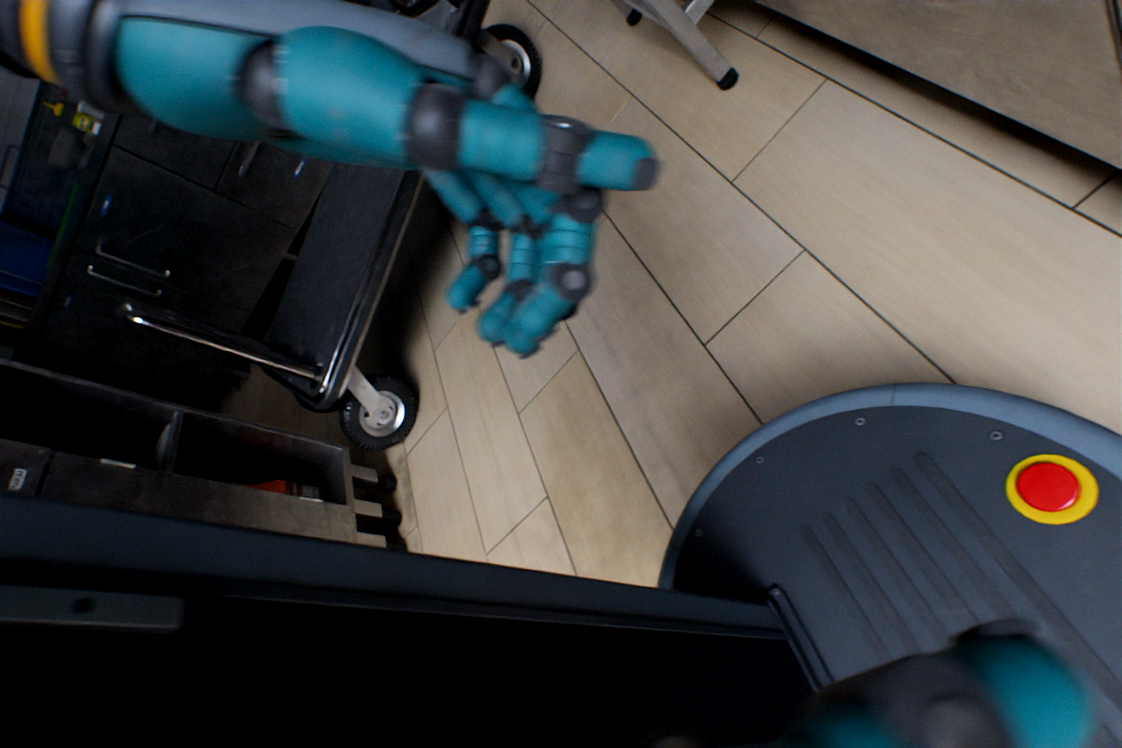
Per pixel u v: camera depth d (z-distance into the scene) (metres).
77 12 0.148
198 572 0.218
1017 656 0.076
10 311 2.395
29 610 0.174
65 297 2.398
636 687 0.331
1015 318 0.639
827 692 0.077
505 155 0.163
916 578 0.448
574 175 0.168
